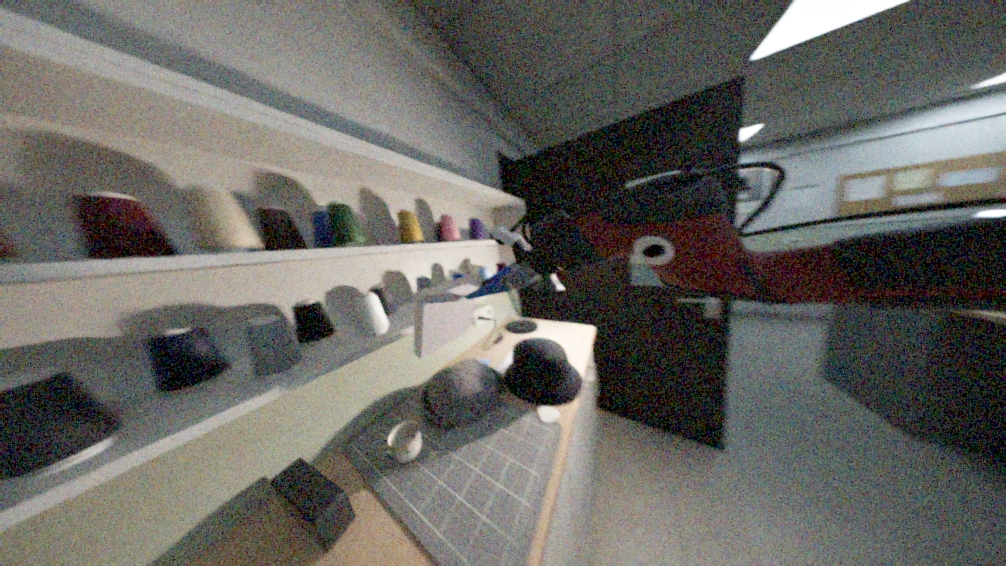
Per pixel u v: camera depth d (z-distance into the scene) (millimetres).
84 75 176
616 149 926
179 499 303
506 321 1138
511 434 456
